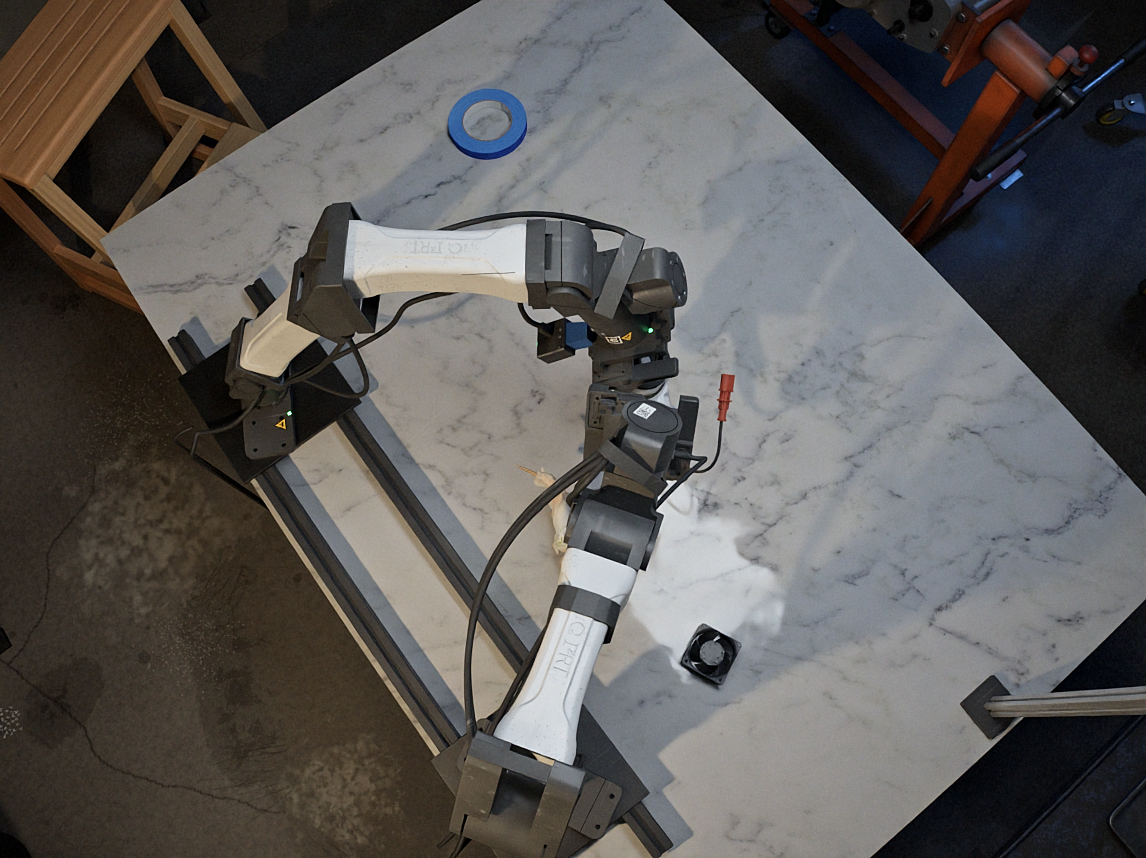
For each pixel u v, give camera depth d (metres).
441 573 1.205
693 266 1.339
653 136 1.410
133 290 1.342
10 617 1.906
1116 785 1.650
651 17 1.483
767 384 1.281
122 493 1.990
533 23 1.482
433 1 2.401
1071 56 1.367
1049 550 1.202
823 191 1.376
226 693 1.854
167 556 1.945
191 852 1.756
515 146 1.399
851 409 1.267
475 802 0.687
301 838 1.765
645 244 1.351
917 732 1.133
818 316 1.312
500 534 1.220
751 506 1.227
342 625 1.896
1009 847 1.597
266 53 2.358
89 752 1.817
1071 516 1.215
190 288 1.341
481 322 1.316
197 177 1.401
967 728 1.133
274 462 1.218
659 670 1.163
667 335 0.997
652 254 0.883
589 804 1.071
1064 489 1.227
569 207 1.372
